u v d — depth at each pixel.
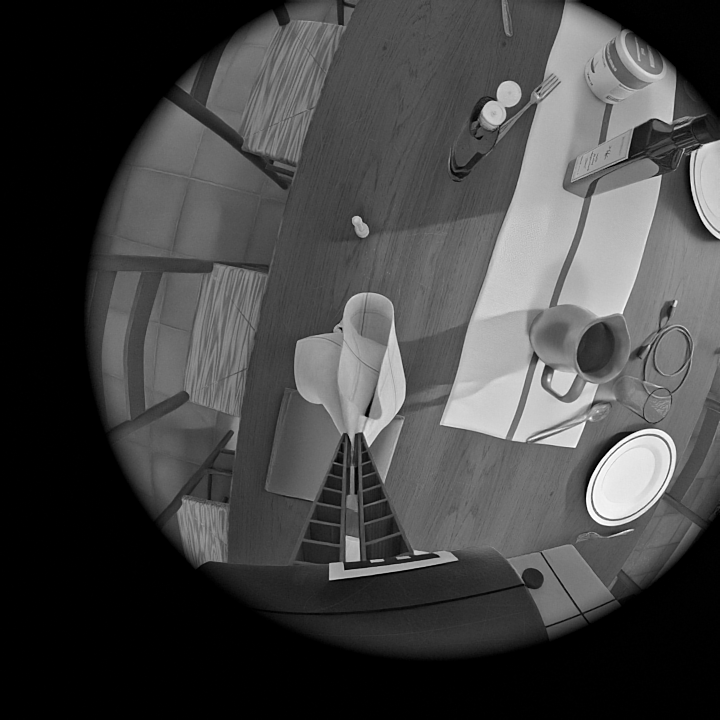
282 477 0.484
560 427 0.578
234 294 0.727
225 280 0.718
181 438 1.173
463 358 0.533
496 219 0.507
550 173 0.511
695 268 0.597
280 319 0.472
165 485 1.185
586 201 0.530
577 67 0.490
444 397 0.539
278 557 0.532
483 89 0.471
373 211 0.472
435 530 0.579
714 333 0.634
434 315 0.514
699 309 0.615
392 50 0.438
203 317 0.721
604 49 0.432
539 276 0.535
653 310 0.590
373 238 0.478
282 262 0.460
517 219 0.513
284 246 0.457
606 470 0.613
